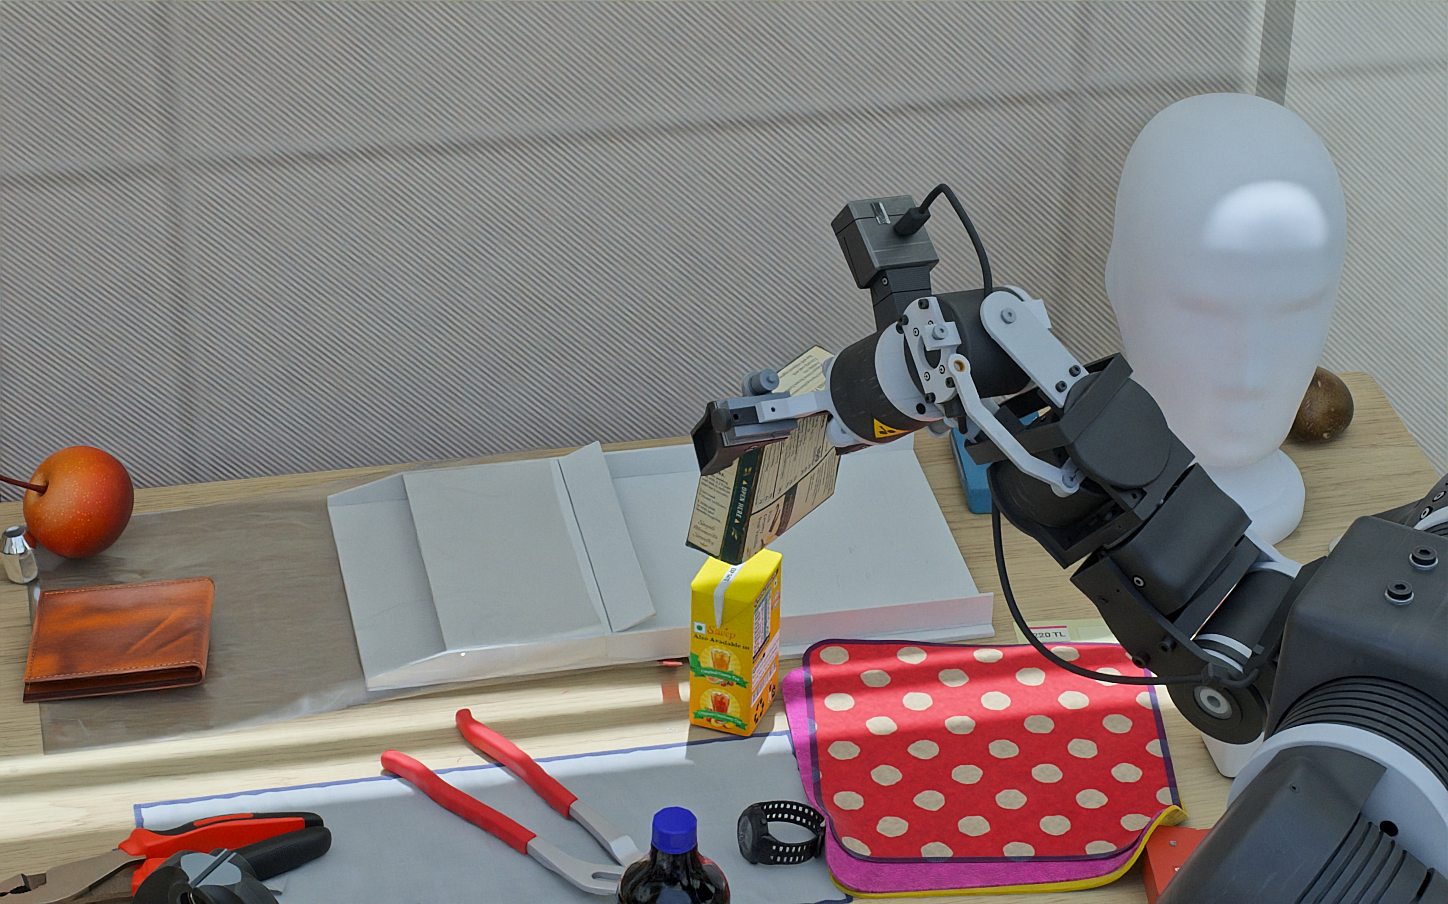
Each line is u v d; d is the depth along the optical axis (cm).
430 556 241.7
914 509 251.3
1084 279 268.4
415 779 225.5
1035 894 219.5
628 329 261.9
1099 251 267.3
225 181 249.1
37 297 250.5
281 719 231.6
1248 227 235.1
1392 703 157.7
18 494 258.4
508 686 235.0
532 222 255.7
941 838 222.8
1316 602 160.5
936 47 255.3
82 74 242.6
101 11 240.5
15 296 250.1
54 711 231.6
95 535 240.9
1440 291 275.7
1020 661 237.6
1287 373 240.8
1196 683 190.2
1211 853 150.3
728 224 259.0
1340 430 260.1
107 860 217.2
